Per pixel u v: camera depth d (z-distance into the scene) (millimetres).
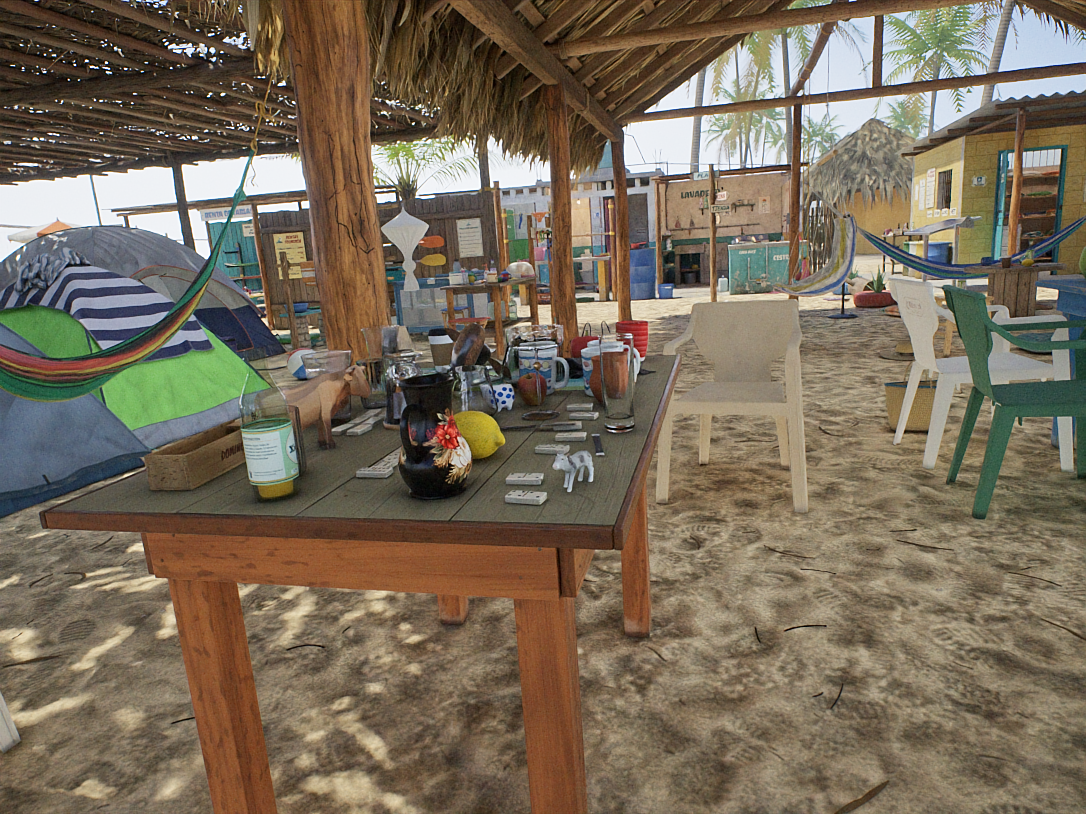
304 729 1666
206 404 4979
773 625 1965
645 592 1913
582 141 8600
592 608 2131
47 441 3656
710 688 1712
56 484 3581
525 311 12210
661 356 1895
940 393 3061
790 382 2674
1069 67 7672
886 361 5605
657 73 8421
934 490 2858
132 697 1842
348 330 2405
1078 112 11197
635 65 7020
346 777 1501
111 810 1462
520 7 4405
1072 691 1611
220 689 1097
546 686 956
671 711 1641
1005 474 2993
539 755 984
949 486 2892
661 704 1670
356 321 2396
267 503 943
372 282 2394
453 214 10790
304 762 1558
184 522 918
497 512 852
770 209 15932
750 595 2138
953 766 1420
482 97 5059
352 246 2343
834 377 5128
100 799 1495
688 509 2853
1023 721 1528
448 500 906
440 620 2090
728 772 1445
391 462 1058
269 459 928
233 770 1129
